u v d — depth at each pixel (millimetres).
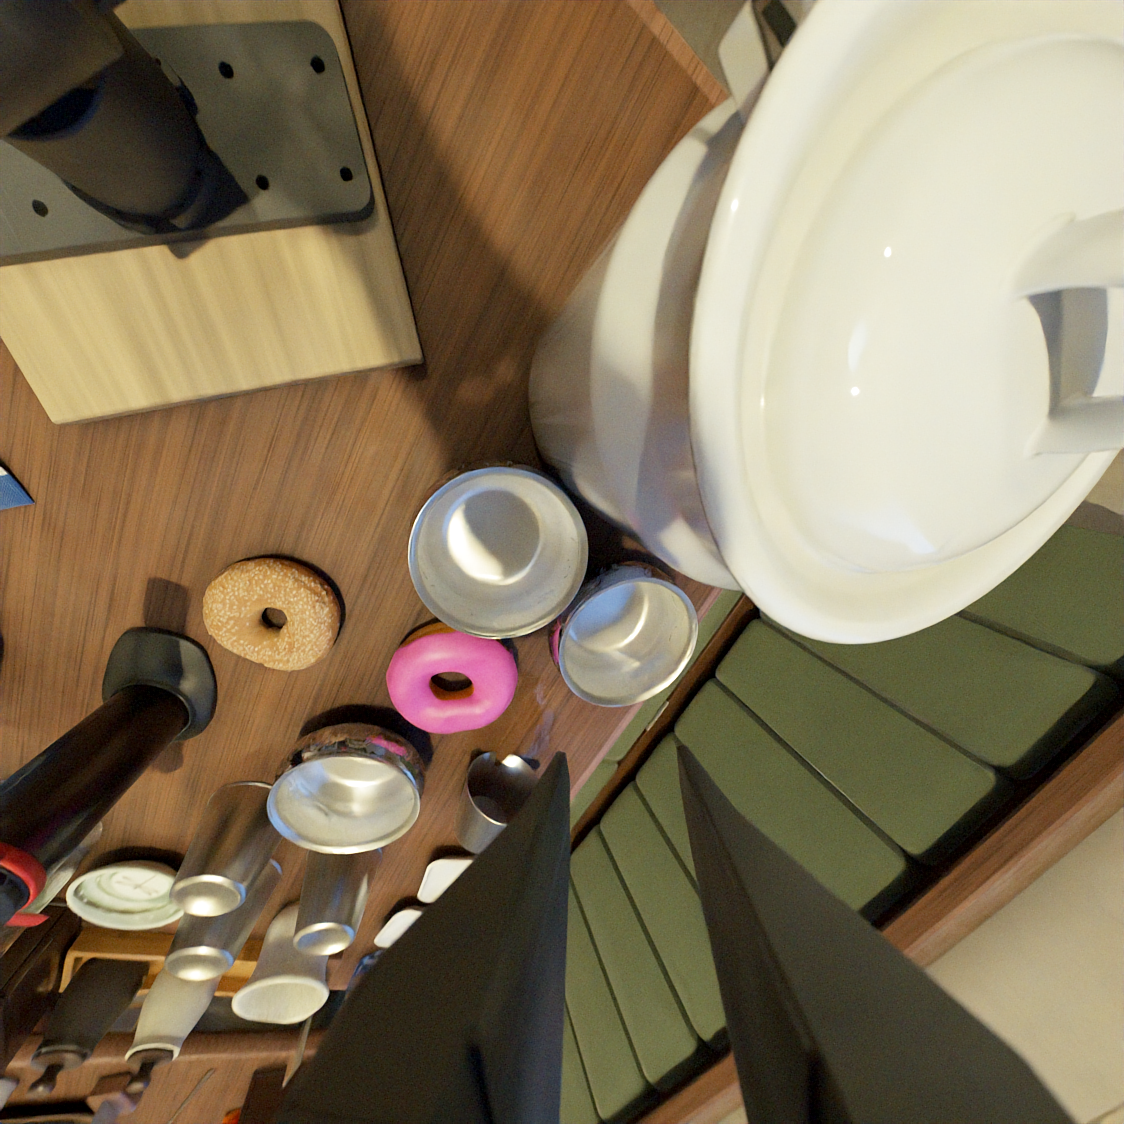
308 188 173
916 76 69
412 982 50
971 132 62
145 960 365
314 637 261
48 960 310
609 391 120
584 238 228
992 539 104
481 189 207
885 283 69
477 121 195
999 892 382
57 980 339
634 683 335
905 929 401
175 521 237
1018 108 61
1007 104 61
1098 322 79
